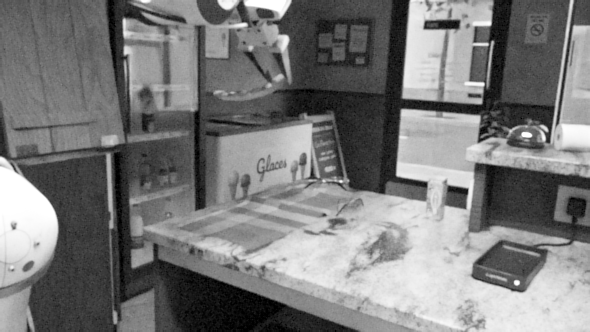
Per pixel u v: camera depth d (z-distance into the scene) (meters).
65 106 1.908
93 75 2.013
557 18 3.638
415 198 4.494
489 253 0.969
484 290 0.860
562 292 0.864
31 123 1.780
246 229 1.122
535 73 3.773
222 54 3.864
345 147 4.783
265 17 0.840
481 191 1.138
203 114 2.882
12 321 0.463
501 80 3.939
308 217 1.228
